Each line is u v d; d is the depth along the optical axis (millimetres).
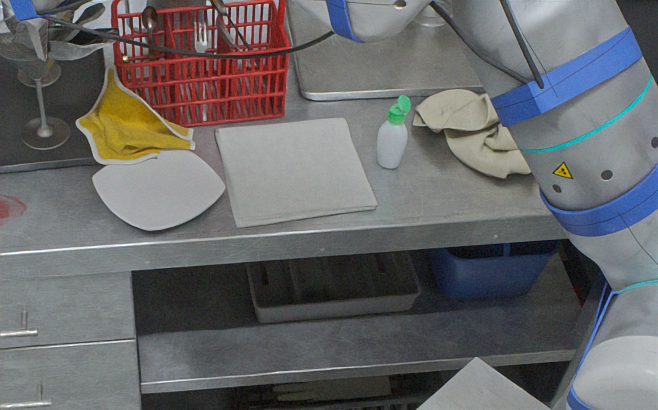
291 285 1741
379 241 1387
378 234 1376
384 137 1404
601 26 671
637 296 771
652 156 708
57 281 1418
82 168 1465
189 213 1386
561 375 1742
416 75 1569
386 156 1426
